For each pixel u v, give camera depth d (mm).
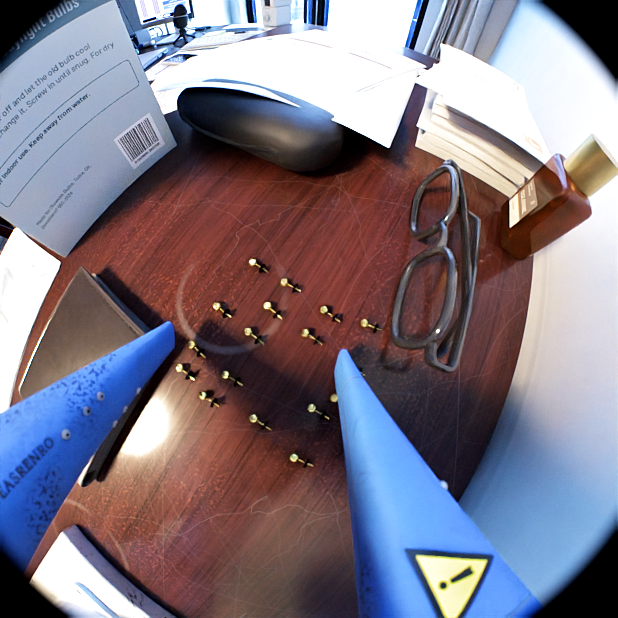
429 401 117
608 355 65
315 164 138
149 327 126
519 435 106
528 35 238
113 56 73
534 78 218
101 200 142
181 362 121
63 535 68
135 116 119
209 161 161
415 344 100
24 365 114
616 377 55
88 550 74
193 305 130
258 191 152
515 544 57
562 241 133
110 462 102
